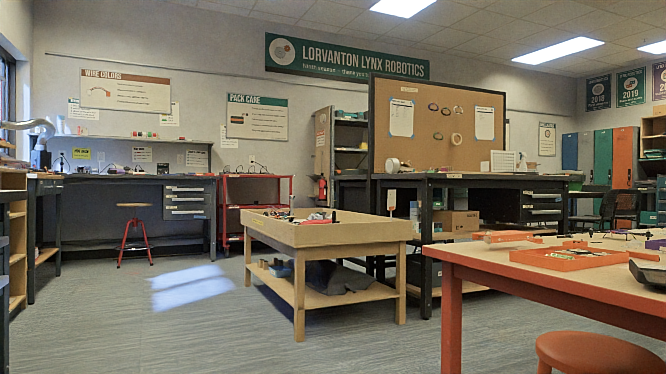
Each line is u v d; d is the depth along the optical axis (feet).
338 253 7.124
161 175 12.756
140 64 14.473
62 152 13.520
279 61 16.729
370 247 7.406
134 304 8.800
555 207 9.513
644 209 21.372
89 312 8.236
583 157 23.176
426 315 7.889
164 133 14.892
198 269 12.405
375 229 7.300
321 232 6.839
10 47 11.452
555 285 2.407
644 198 21.362
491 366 5.927
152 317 7.962
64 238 13.581
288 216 9.942
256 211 10.630
